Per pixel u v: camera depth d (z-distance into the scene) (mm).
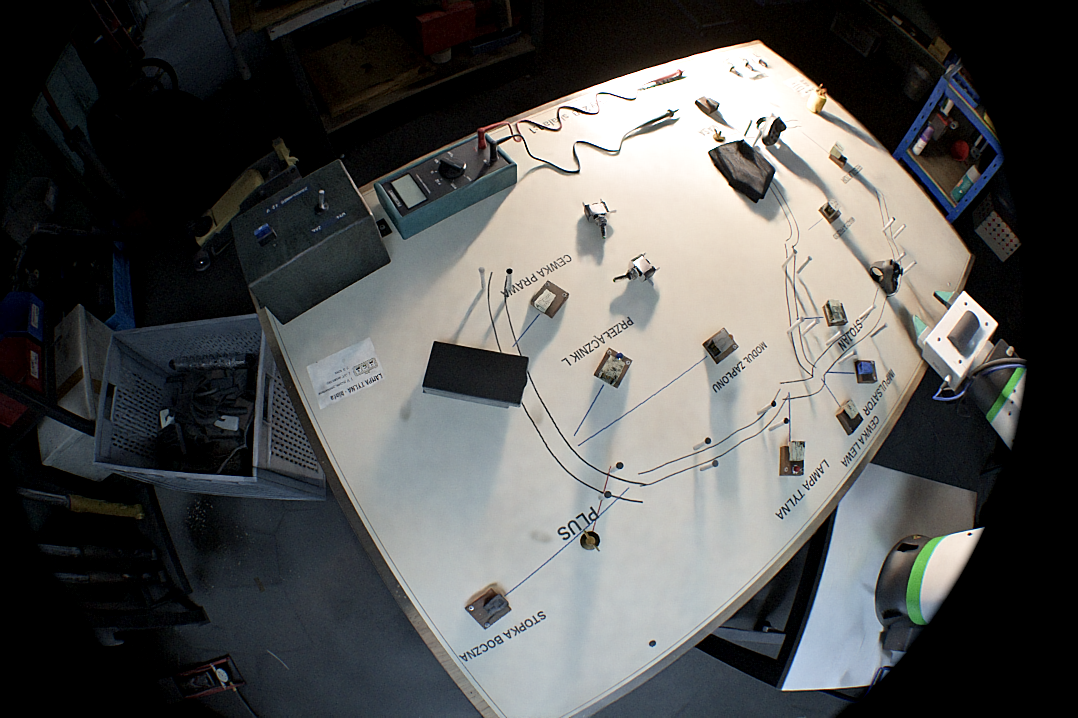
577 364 543
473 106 1913
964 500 441
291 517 1186
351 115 1661
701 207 645
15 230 901
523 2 2398
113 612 949
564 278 594
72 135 1118
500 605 405
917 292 578
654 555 442
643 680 375
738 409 511
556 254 610
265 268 488
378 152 1801
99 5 1779
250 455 1084
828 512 443
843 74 2228
